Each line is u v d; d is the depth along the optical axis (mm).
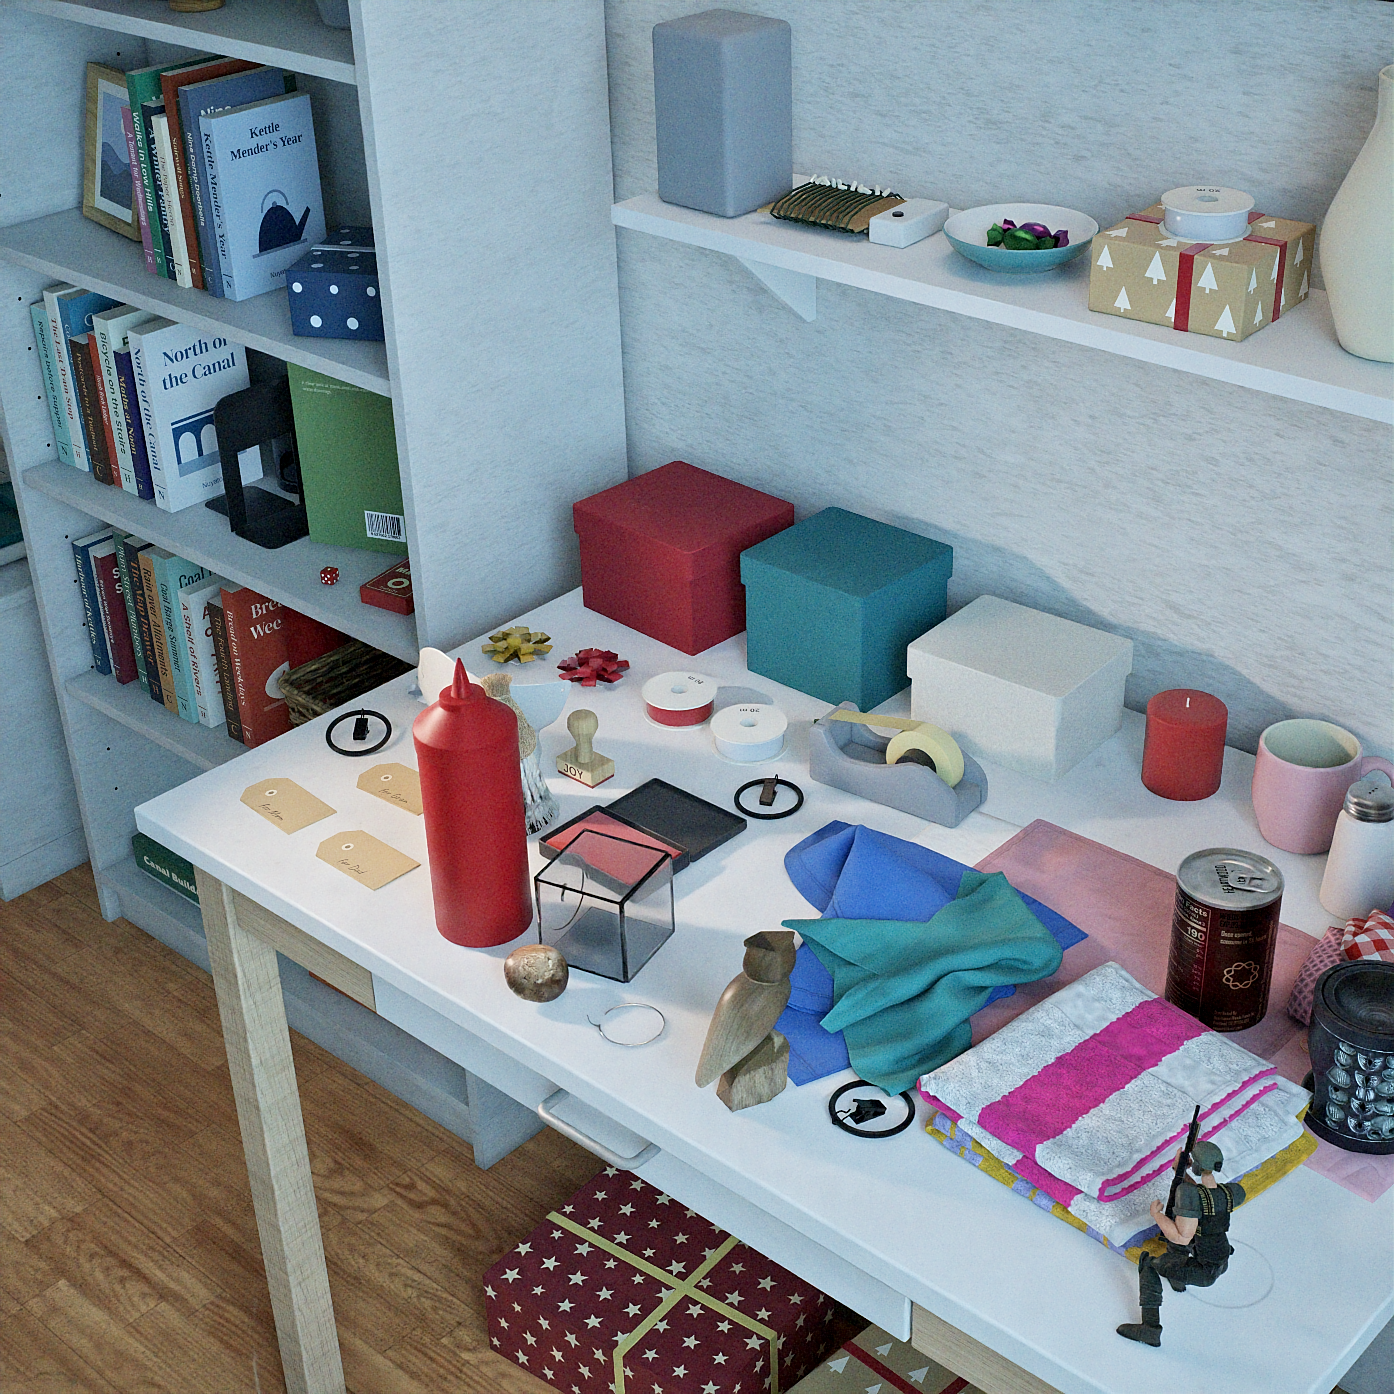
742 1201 1528
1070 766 1879
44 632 2788
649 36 2083
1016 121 1832
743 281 2125
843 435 2114
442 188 2007
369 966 1694
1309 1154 1441
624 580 2117
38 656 2967
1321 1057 1436
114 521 2554
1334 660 1825
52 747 3033
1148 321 1640
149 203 2323
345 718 1977
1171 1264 1289
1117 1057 1494
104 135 2507
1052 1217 1403
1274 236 1626
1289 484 1787
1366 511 1748
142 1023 2808
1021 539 2010
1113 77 1751
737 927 1694
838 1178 1441
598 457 2289
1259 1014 1561
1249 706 1905
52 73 2529
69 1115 2653
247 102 2242
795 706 1995
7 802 3006
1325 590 1804
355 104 2378
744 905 1719
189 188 2263
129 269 2390
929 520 2080
